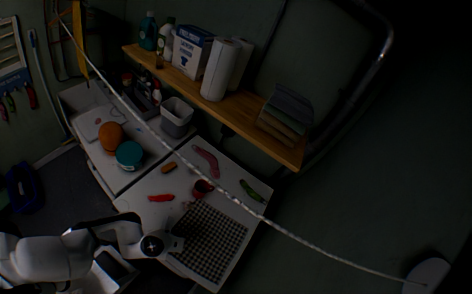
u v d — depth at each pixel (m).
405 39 0.373
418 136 0.229
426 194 0.130
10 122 0.677
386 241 0.163
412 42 0.344
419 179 0.170
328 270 0.251
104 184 0.861
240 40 0.714
